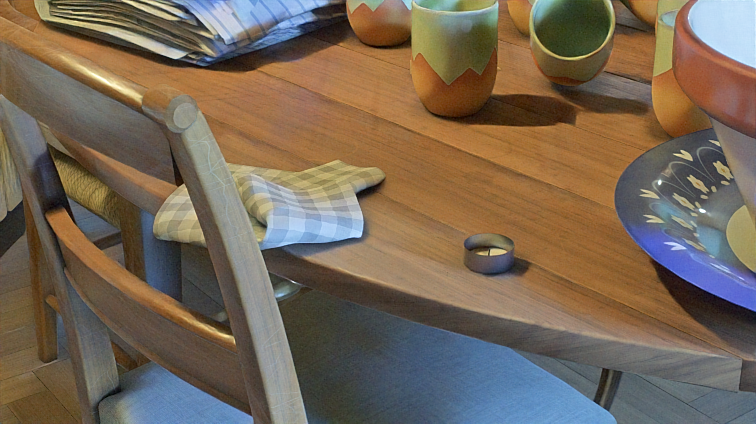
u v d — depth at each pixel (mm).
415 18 1203
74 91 923
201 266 2624
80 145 1189
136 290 1071
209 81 1342
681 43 871
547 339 869
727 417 2097
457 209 1038
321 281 960
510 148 1158
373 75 1353
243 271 928
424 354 1383
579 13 1309
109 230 2788
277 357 978
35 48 943
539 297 900
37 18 2072
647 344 841
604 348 853
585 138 1178
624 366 853
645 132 1190
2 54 992
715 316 871
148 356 1107
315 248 977
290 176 1100
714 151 1055
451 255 963
